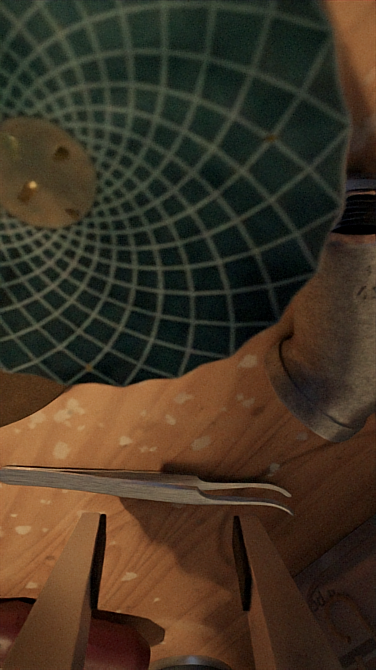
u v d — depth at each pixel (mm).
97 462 242
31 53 70
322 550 290
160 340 95
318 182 74
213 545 283
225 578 301
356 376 170
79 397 219
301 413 179
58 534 270
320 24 64
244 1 63
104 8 66
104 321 94
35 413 222
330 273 149
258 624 177
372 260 143
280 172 75
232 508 265
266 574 187
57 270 89
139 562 288
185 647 343
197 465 246
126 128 74
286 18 64
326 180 74
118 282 89
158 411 225
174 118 72
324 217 77
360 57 151
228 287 86
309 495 262
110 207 81
